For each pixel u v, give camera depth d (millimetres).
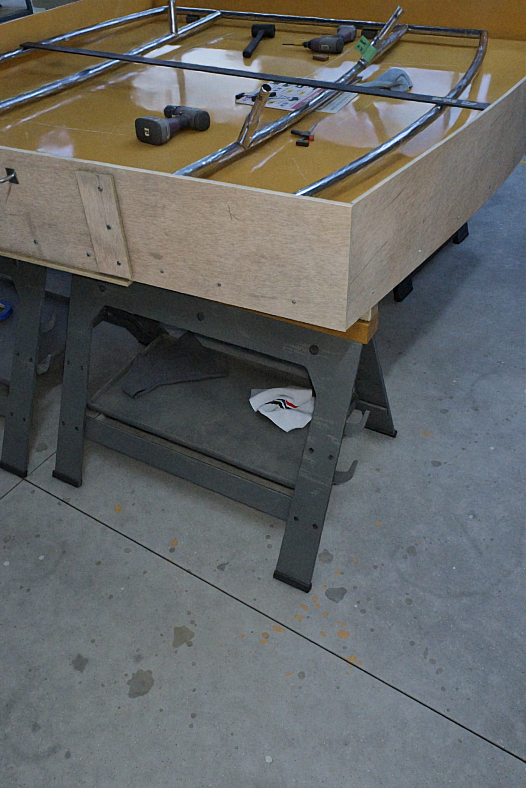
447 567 1732
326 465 1584
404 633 1597
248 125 1651
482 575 1710
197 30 2861
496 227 3145
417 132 1690
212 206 1294
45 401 2316
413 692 1488
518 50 2380
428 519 1854
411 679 1511
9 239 1643
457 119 1935
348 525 1850
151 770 1389
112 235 1452
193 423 1869
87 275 1576
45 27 2617
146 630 1633
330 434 1561
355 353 1488
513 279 2788
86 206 1432
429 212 1454
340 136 1869
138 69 2495
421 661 1542
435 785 1343
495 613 1627
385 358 2417
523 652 1548
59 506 1949
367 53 2210
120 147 1856
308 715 1460
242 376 2020
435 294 2727
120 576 1756
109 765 1400
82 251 1548
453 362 2382
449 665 1532
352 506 1901
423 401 2230
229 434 1829
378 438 2105
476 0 2464
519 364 2357
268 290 1364
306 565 1672
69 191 1445
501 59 2325
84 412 1921
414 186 1337
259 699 1492
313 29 2748
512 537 1795
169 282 1481
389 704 1471
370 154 1553
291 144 1834
